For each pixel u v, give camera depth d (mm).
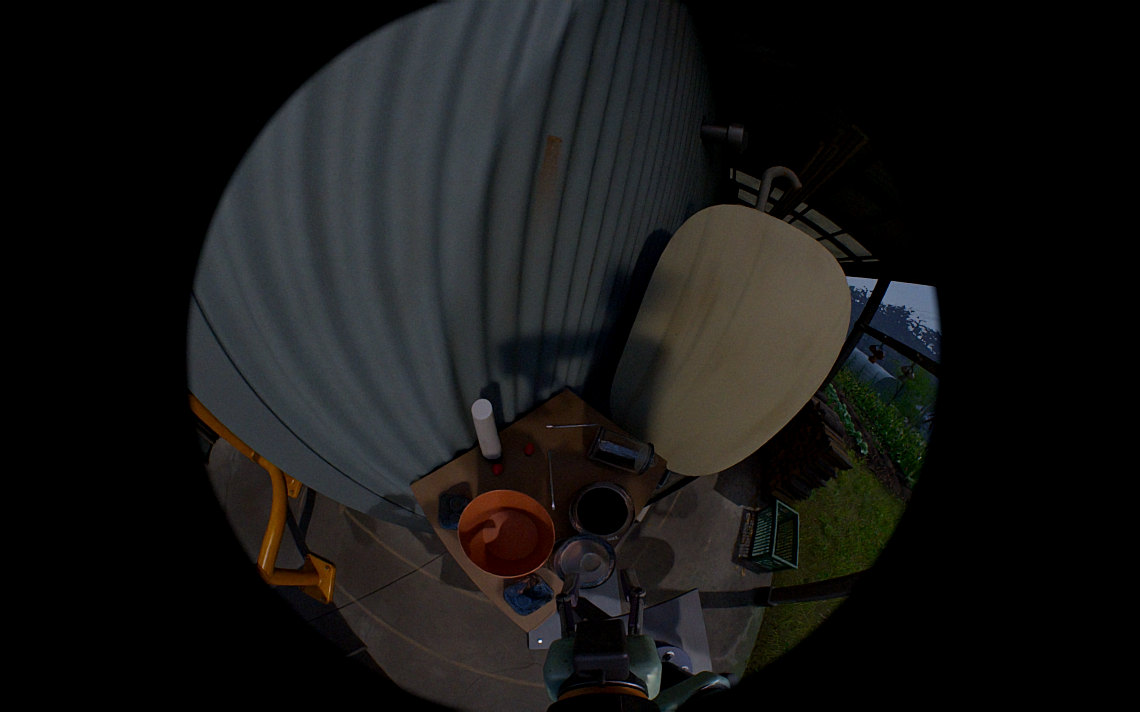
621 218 405
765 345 283
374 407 193
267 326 55
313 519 324
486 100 94
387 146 76
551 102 138
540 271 316
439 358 251
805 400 232
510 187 198
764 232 214
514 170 184
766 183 211
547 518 233
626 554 703
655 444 577
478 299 255
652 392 525
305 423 113
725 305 325
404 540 538
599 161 262
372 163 74
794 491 646
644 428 587
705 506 916
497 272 268
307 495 396
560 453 427
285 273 62
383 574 338
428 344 232
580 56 82
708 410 417
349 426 170
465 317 261
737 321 316
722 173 996
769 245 217
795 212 915
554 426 482
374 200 98
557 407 538
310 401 111
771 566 378
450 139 113
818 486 508
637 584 82
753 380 319
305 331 99
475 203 175
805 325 208
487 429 296
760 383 308
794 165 448
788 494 701
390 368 198
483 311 278
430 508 260
